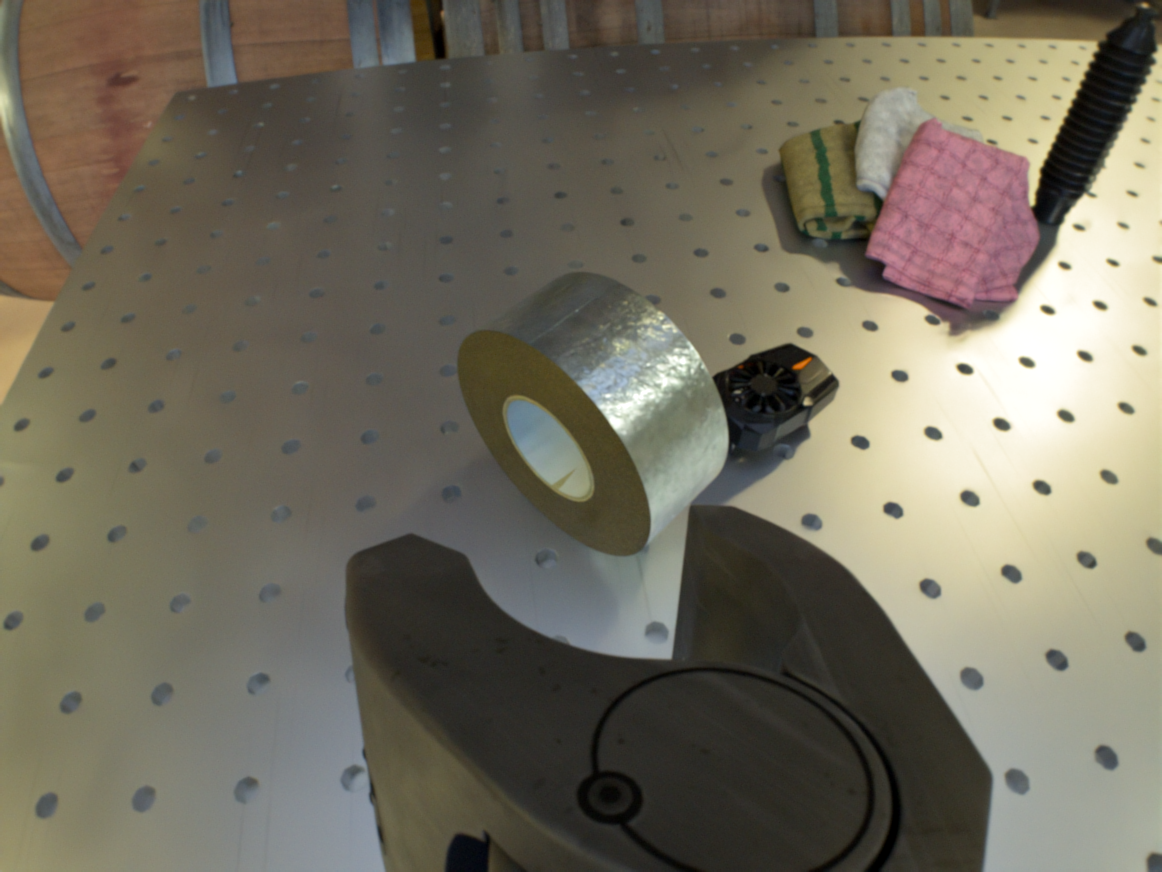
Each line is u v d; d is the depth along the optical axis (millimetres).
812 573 137
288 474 422
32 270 1159
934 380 468
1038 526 393
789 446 432
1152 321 509
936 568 377
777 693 103
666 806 84
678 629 197
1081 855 283
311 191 627
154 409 465
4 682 336
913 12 1127
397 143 681
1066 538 387
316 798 305
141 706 330
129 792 304
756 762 91
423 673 105
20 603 365
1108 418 445
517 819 83
